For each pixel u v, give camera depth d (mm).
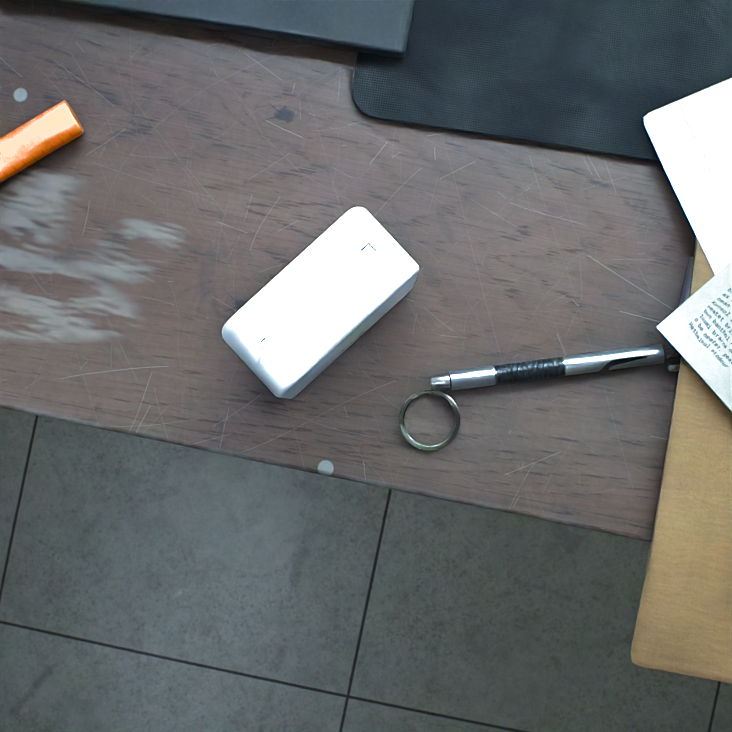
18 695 1320
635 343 598
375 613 1321
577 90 598
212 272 601
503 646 1318
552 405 597
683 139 594
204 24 596
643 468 596
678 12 599
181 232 601
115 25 605
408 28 591
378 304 515
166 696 1319
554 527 1322
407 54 600
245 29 594
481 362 598
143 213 602
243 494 1326
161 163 603
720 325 578
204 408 598
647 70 599
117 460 1328
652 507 595
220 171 602
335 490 1325
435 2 600
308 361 513
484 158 602
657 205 600
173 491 1326
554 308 599
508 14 600
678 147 594
